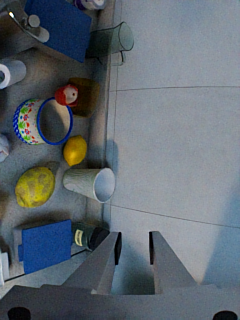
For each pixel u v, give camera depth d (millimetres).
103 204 679
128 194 642
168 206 583
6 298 57
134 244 635
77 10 515
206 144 531
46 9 442
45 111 524
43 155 560
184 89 554
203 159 536
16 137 494
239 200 491
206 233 531
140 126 619
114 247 150
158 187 596
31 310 53
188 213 556
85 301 60
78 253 681
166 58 575
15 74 407
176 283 90
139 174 623
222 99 507
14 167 495
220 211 515
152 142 602
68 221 563
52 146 581
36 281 549
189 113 550
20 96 492
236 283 486
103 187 621
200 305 55
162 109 586
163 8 570
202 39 522
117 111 654
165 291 78
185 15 540
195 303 56
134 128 628
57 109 495
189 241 554
